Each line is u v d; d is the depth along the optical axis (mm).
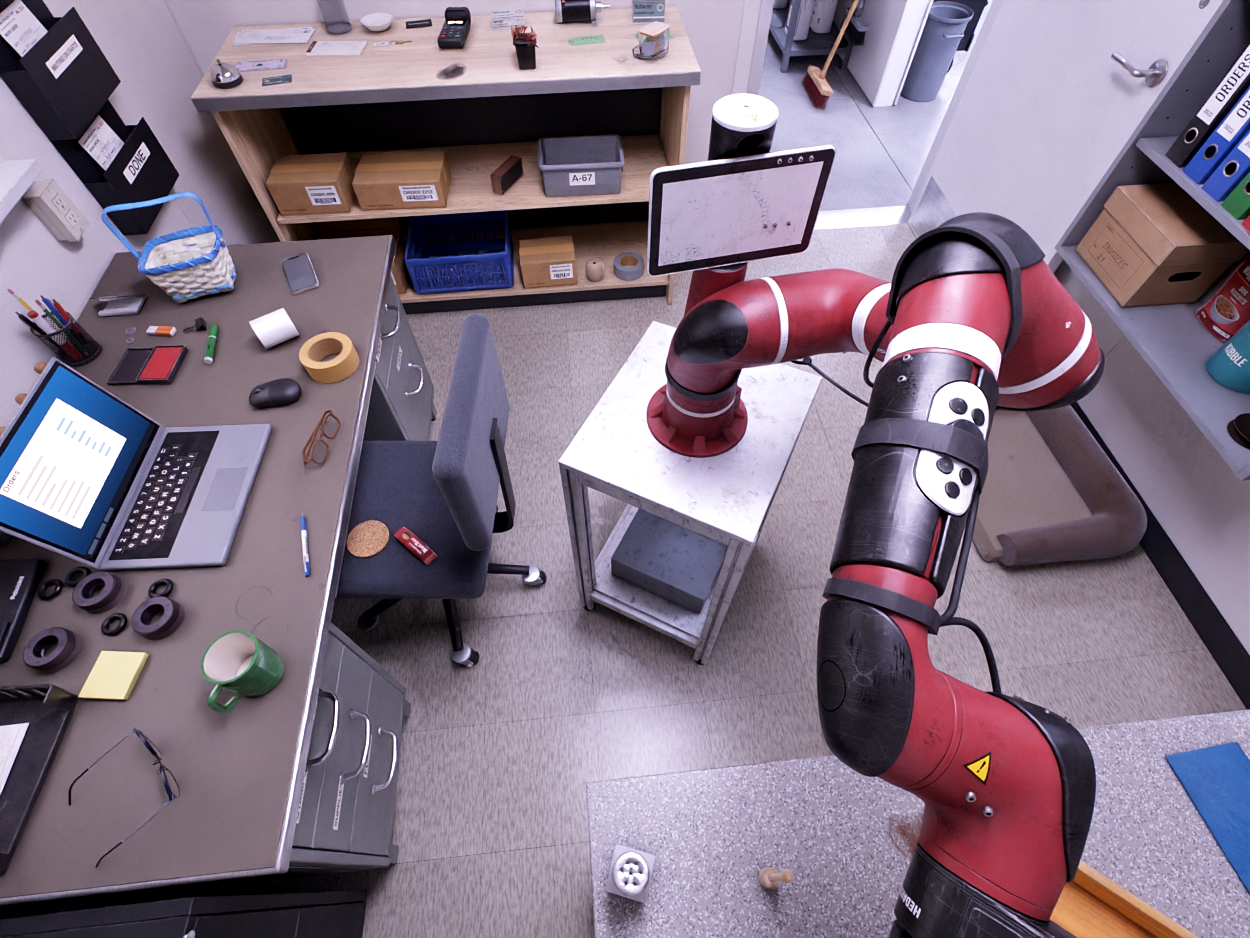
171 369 1384
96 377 1389
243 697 991
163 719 973
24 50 1401
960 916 393
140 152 1689
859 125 3438
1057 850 390
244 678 925
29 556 1136
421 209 2157
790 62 3880
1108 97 1780
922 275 521
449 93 1810
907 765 385
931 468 432
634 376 1327
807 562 1930
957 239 518
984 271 497
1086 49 1843
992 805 391
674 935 679
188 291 1492
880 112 3518
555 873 1474
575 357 2439
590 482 1212
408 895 1451
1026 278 513
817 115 3503
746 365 955
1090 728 798
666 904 695
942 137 2654
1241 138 1356
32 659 997
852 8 3238
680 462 1199
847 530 451
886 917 687
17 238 1364
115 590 1072
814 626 1813
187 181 1998
